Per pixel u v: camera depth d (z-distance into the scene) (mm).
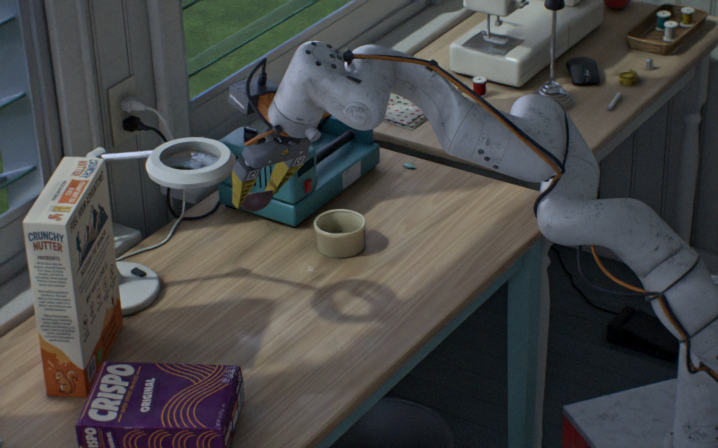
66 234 2482
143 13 3027
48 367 2606
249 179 2567
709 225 4171
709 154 4084
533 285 3168
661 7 3804
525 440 3337
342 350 2718
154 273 2902
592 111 3425
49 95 2877
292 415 2573
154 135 3144
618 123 3378
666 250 2554
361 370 2670
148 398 2515
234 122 3353
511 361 3260
